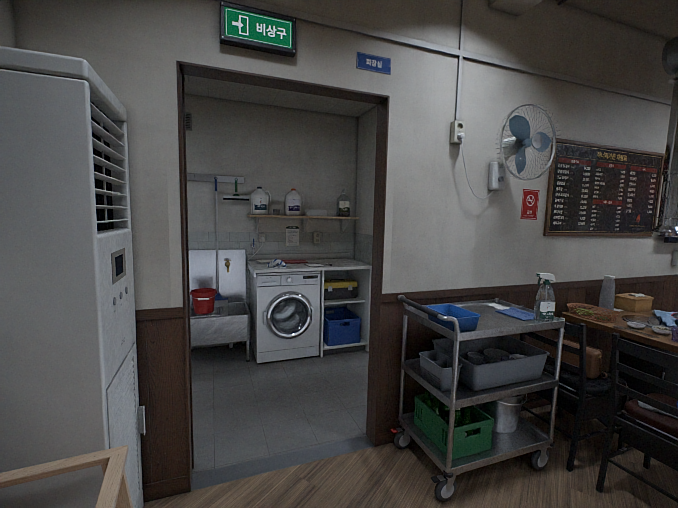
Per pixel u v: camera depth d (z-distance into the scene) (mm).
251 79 1647
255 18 1539
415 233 2015
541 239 2384
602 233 2577
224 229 3480
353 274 3852
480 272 2223
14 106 915
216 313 3490
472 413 1940
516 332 1694
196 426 2235
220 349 3500
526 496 1734
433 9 1895
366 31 1757
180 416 1661
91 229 1007
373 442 2092
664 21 2389
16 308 965
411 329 2084
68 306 1008
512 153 2007
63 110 953
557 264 2468
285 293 3155
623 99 2520
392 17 1815
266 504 1649
